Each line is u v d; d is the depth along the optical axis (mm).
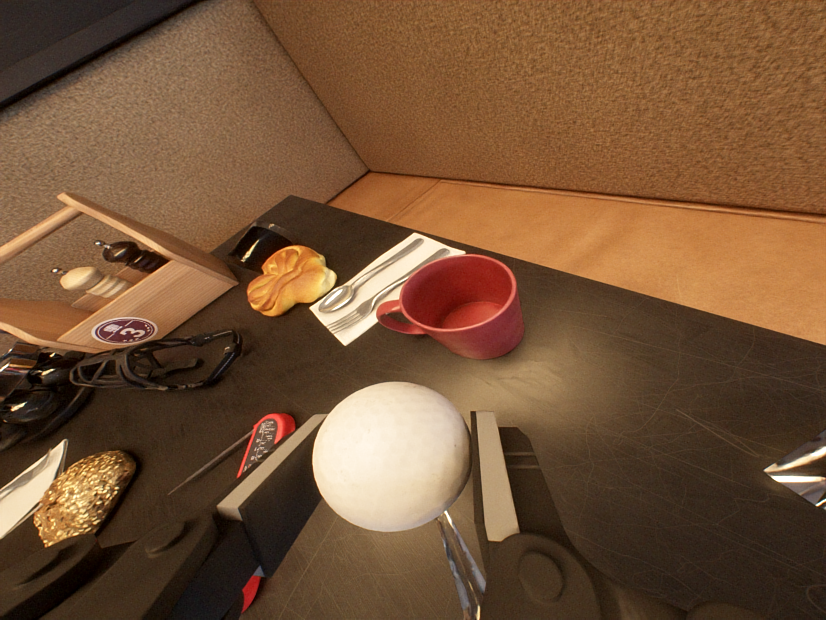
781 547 126
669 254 519
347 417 63
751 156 429
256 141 942
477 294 252
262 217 655
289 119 964
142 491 284
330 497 56
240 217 1051
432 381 239
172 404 352
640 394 179
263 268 394
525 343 229
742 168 450
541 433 186
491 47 500
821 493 130
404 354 267
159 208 887
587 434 177
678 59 378
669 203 583
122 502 285
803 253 436
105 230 839
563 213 681
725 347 178
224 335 396
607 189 635
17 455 416
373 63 690
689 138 453
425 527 179
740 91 372
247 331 389
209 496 252
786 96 353
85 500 269
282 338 351
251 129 915
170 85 753
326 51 747
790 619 115
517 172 746
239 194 1004
